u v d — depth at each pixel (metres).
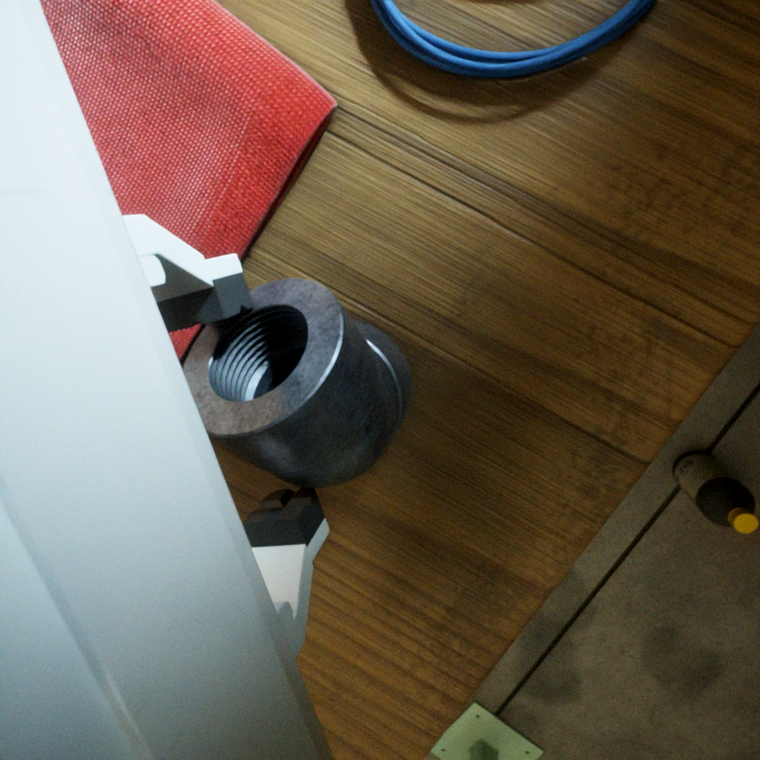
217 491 0.098
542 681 1.186
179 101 0.168
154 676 0.078
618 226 0.157
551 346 0.169
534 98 0.154
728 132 0.145
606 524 1.073
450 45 0.147
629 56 0.146
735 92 0.143
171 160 0.175
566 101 0.152
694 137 0.147
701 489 0.883
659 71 0.146
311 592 0.210
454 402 0.180
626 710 1.158
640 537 1.067
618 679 1.145
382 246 0.173
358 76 0.163
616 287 0.161
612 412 0.169
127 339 0.083
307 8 0.161
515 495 0.182
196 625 0.087
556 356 0.169
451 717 0.210
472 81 0.156
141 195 0.181
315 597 0.210
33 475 0.065
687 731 1.138
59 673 0.067
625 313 0.162
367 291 0.177
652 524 1.053
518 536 0.186
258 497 0.205
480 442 0.181
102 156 0.181
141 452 0.082
